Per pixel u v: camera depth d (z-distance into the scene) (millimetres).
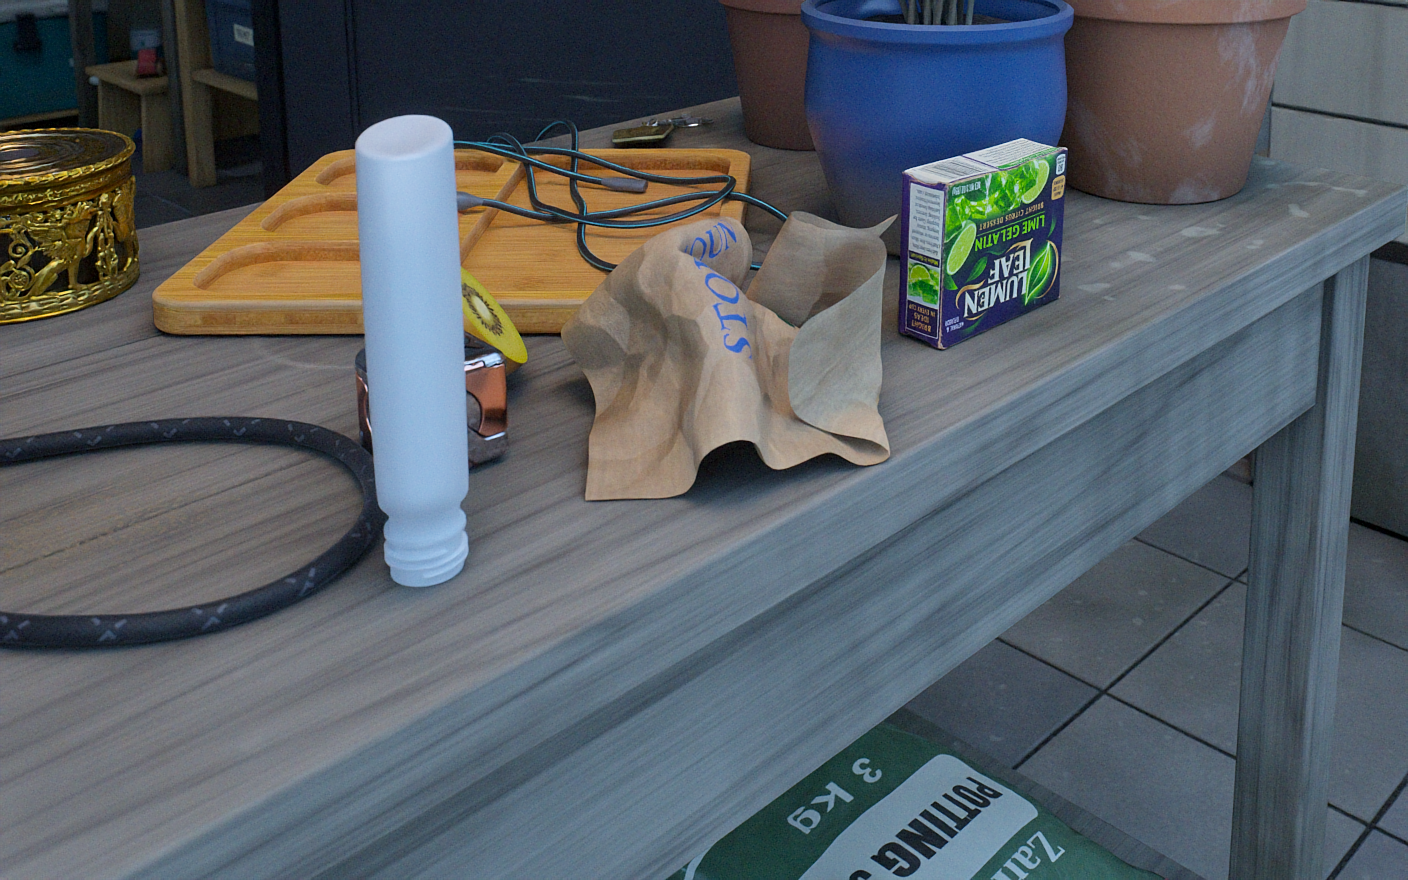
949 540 574
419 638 404
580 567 440
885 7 790
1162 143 795
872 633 543
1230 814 1387
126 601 420
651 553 448
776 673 504
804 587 482
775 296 547
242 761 354
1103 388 614
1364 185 852
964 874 903
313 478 494
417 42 2322
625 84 2305
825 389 525
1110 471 665
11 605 418
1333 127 1873
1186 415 715
